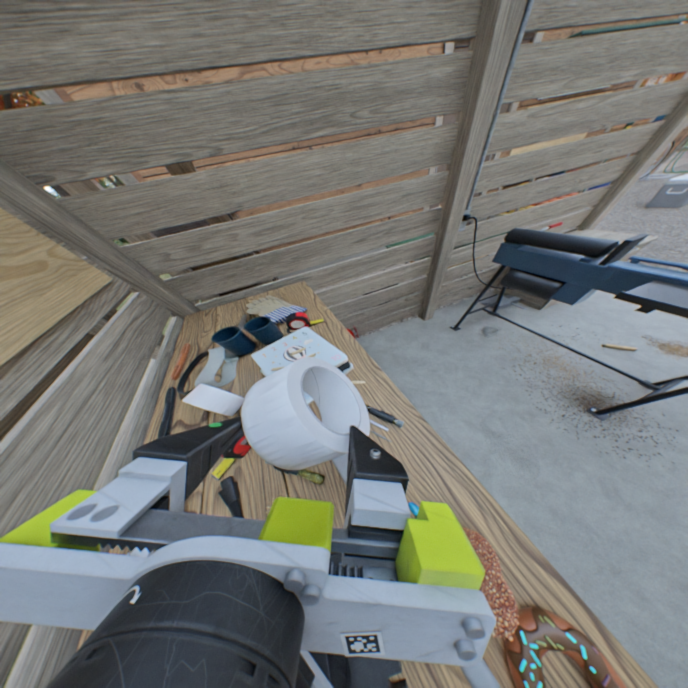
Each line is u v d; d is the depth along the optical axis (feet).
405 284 4.325
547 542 2.284
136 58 1.378
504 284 3.755
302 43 1.568
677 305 1.787
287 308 2.286
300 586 0.170
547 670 0.588
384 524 0.252
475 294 6.153
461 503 0.889
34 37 1.216
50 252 1.582
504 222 3.947
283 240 2.680
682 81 2.987
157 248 2.249
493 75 1.993
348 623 0.184
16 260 1.338
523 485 2.682
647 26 6.222
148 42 1.351
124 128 1.574
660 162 12.005
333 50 1.646
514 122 2.581
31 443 0.995
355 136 6.345
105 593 0.182
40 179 1.617
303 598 0.172
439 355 4.575
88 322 1.596
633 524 2.284
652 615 1.862
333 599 0.180
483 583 0.579
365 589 0.189
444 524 0.240
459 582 0.196
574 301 3.033
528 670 0.558
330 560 0.803
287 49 1.564
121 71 1.394
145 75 1.443
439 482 0.957
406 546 0.232
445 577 0.195
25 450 0.966
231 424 0.421
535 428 3.165
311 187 2.329
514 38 1.842
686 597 1.902
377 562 0.266
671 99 3.158
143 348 1.936
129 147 1.653
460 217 3.219
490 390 3.755
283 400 0.414
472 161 2.585
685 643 1.743
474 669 0.514
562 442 2.972
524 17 1.866
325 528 0.209
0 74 1.262
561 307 5.126
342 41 1.628
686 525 2.220
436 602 0.185
